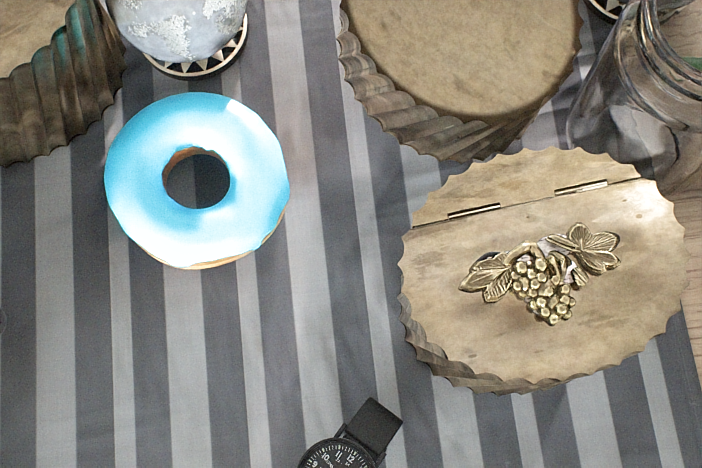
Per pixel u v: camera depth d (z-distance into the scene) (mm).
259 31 484
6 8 395
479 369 346
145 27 419
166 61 448
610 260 353
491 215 363
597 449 418
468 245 360
